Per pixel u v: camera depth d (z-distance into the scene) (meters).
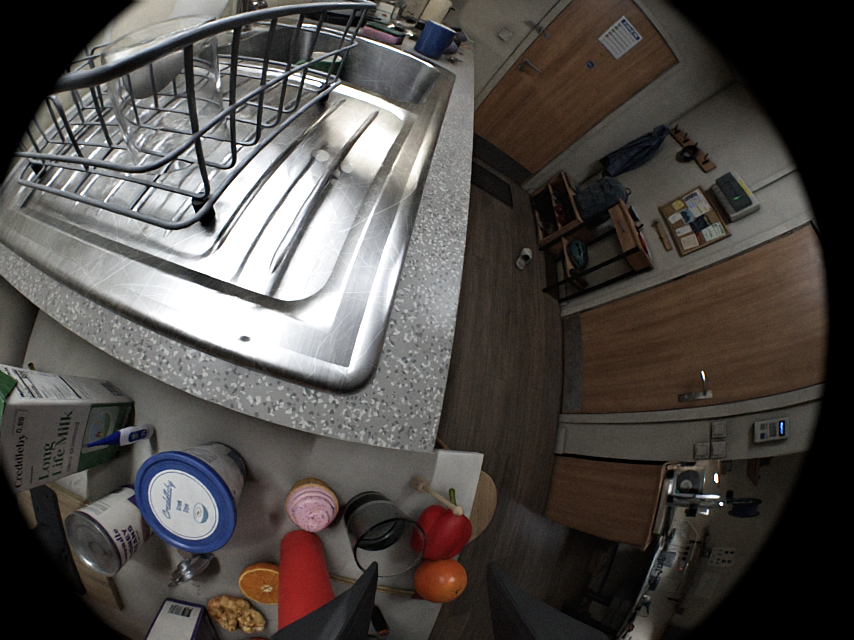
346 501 0.261
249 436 0.238
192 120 0.057
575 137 1.409
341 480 0.267
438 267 0.189
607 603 0.949
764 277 0.356
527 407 1.396
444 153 0.241
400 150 0.209
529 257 1.673
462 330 1.324
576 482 1.174
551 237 1.785
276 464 0.242
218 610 0.122
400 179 0.196
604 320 1.404
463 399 1.221
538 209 2.018
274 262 0.141
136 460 0.162
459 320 1.333
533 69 1.012
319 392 0.132
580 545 1.361
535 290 1.714
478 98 1.380
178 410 0.208
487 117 1.533
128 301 0.090
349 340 0.144
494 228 1.699
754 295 0.421
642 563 0.987
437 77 0.336
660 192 1.020
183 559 0.144
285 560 0.165
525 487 1.250
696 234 0.772
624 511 0.793
